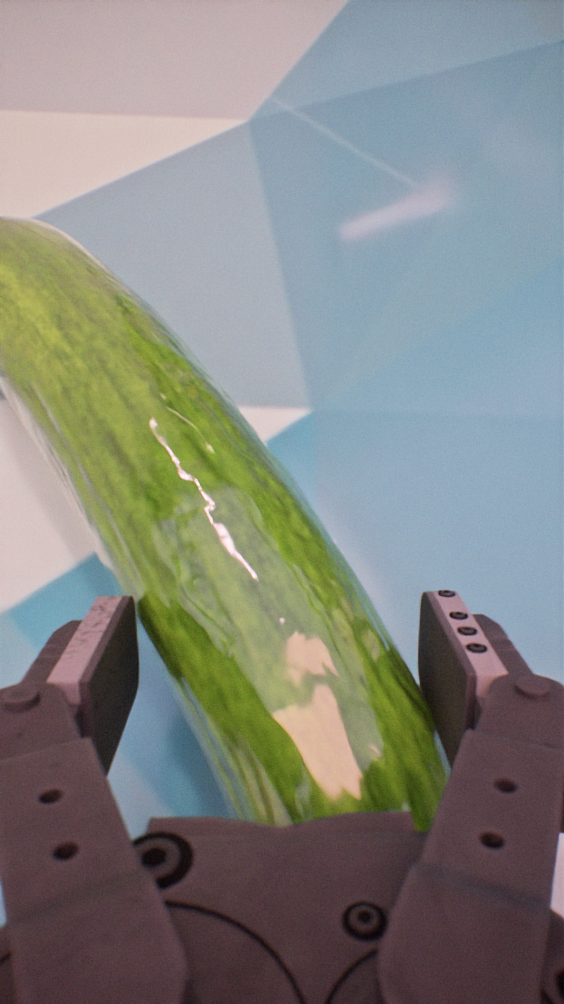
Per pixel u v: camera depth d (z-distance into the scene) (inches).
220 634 5.36
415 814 4.85
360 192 10.67
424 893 2.43
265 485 5.98
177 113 11.80
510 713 4.00
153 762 6.94
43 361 6.73
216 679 5.32
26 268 7.35
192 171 11.09
